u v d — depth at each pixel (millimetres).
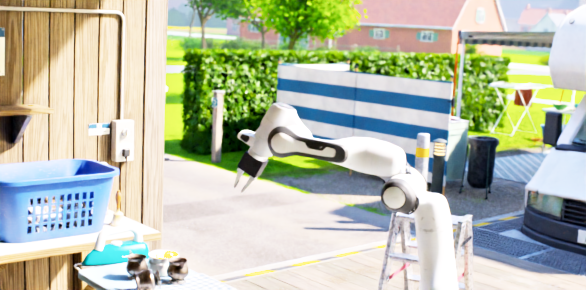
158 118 3966
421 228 2384
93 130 3736
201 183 8932
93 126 3733
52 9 3502
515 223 7680
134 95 3859
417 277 4918
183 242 6515
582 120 7616
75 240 3237
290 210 7825
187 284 2811
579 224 6752
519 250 6709
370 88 9454
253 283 5574
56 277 3714
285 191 8709
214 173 9558
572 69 7390
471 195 8913
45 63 3535
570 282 5845
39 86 3532
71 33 3598
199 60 10725
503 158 11674
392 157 2397
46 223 3194
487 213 8043
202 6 44731
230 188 8736
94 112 3731
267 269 5900
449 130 9078
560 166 7234
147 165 3962
